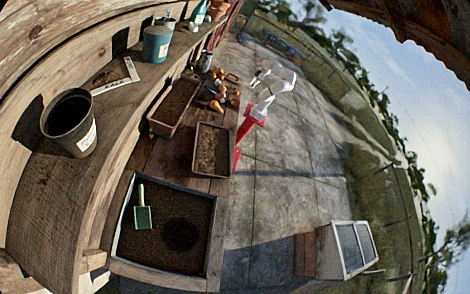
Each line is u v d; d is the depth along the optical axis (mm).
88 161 171
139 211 675
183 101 941
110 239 485
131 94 266
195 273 637
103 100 227
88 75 220
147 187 761
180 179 808
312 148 3240
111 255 447
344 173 3674
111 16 211
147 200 727
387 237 3416
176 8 457
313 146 3306
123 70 284
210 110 1173
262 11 23197
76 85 193
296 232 1961
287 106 3680
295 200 2254
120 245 538
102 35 195
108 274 592
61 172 136
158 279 496
